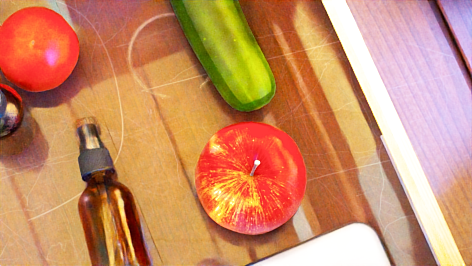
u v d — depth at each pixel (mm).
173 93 879
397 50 634
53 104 876
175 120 875
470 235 615
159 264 854
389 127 632
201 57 853
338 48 887
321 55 886
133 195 864
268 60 885
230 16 848
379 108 637
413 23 637
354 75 883
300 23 891
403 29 636
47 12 844
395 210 864
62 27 841
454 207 617
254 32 889
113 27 888
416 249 859
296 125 876
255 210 796
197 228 860
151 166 868
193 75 882
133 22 889
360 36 635
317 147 872
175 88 880
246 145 803
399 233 861
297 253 847
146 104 877
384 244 859
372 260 847
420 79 631
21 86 848
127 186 865
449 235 615
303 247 849
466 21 637
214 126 875
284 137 812
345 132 875
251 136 804
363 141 874
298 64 885
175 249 856
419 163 622
